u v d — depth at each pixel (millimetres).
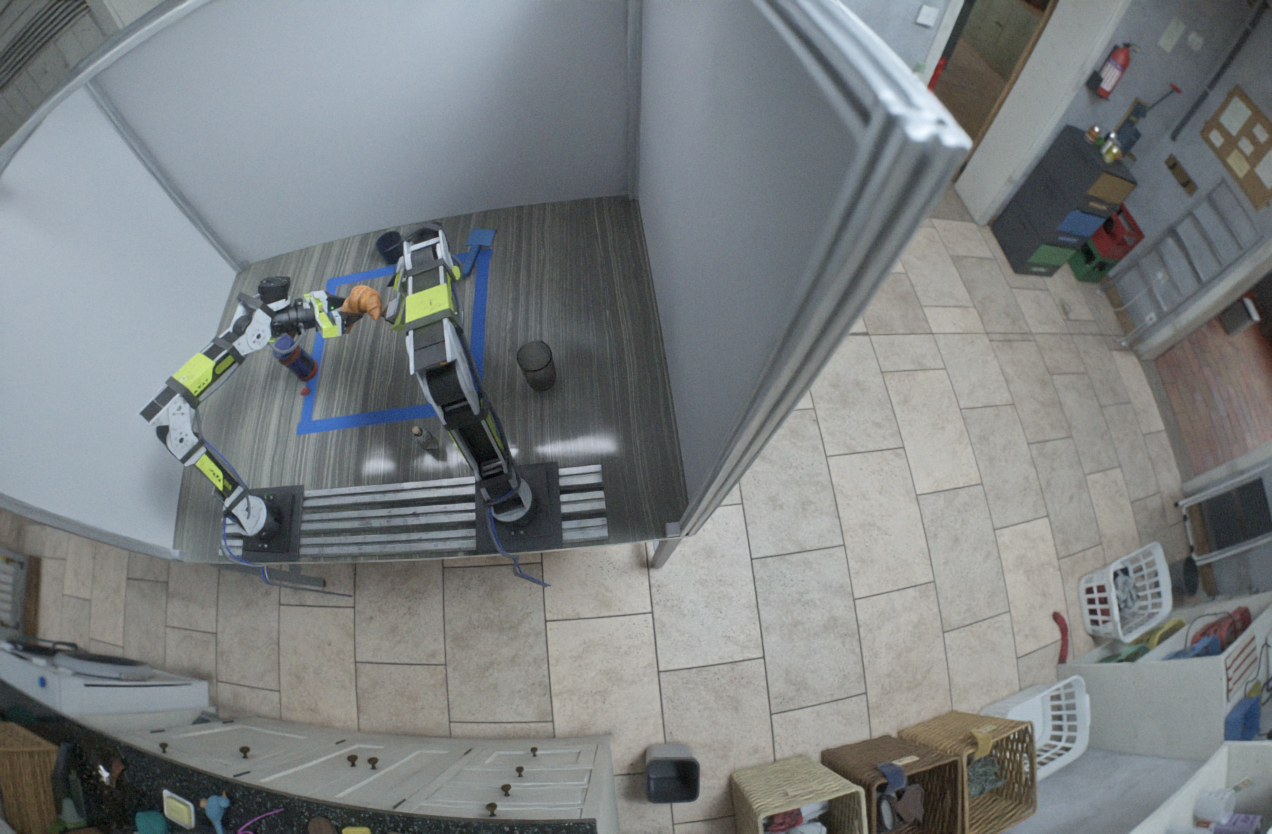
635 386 1164
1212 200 1258
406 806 838
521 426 1128
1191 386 2080
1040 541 1759
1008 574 1714
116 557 1733
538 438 1117
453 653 1659
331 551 976
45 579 1639
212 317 1243
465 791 970
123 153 759
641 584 1758
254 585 1728
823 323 300
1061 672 1497
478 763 1216
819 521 1834
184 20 573
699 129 578
